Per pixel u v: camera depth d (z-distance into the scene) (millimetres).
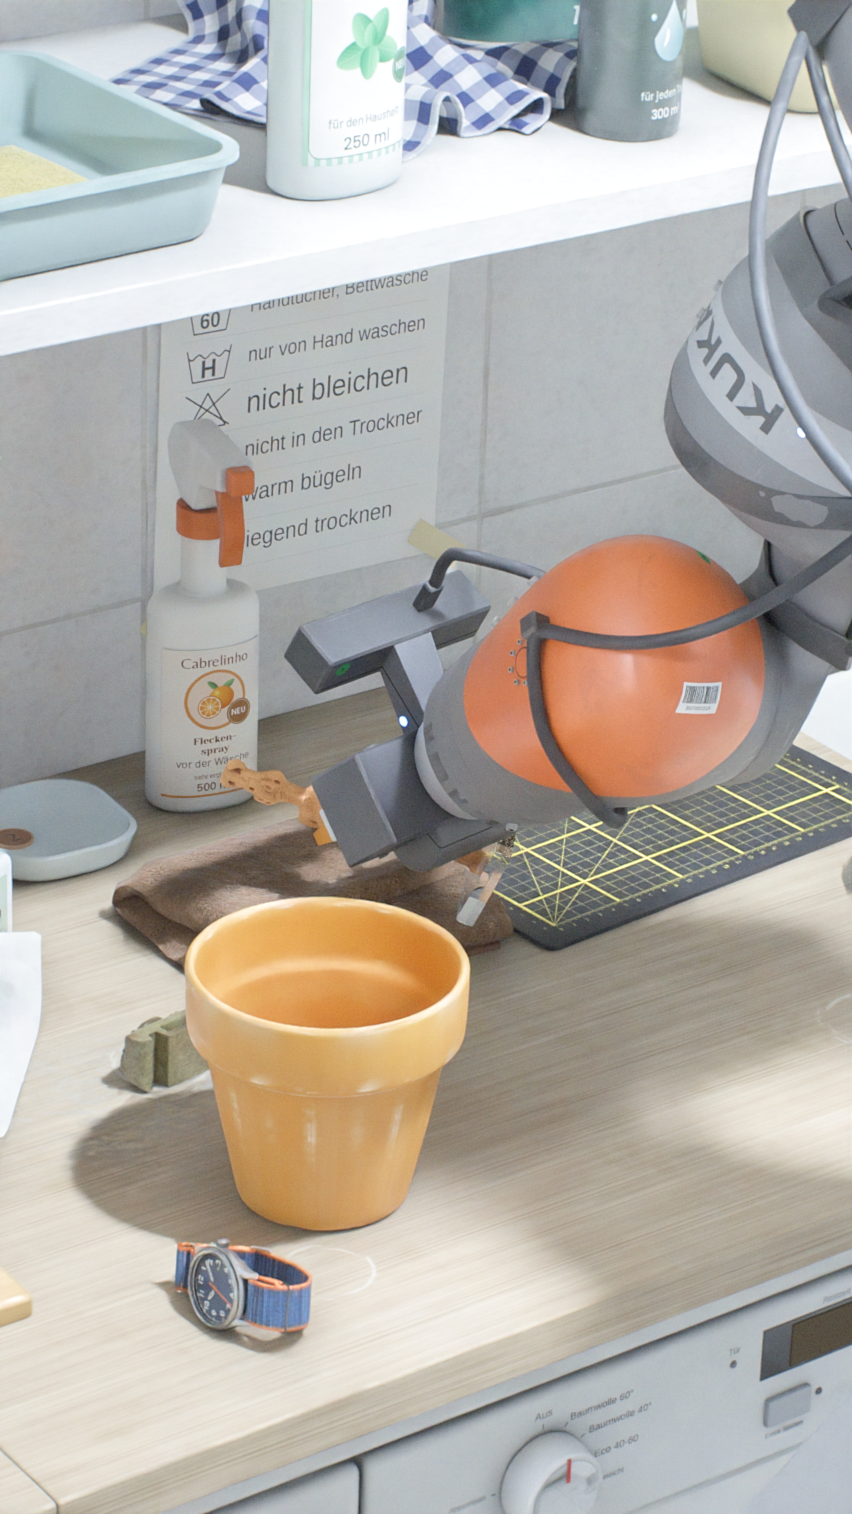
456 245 2178
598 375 2784
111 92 2196
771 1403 2294
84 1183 2214
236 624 2553
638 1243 2181
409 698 2326
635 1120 2290
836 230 2066
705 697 2150
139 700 2660
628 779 2186
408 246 2160
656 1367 2234
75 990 2396
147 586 2631
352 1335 2097
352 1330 2101
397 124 2204
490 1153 2255
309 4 2145
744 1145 2271
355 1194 2166
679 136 2310
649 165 2264
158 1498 2003
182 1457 2003
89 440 2564
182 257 2108
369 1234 2180
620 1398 2225
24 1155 2237
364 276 2150
